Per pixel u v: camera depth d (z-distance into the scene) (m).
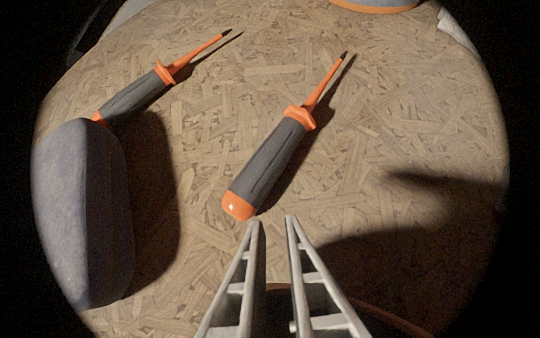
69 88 0.309
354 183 0.183
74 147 0.166
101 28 0.856
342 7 0.271
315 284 0.058
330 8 0.274
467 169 0.171
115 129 0.250
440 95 0.201
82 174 0.156
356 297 0.152
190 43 0.288
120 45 0.323
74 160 0.161
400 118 0.199
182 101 0.247
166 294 0.172
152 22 0.332
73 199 0.147
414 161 0.182
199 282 0.172
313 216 0.178
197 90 0.250
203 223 0.190
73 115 0.278
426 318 0.137
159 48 0.297
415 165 0.180
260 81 0.240
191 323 0.161
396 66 0.222
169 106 0.248
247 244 0.079
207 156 0.215
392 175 0.180
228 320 0.059
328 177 0.188
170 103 0.250
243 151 0.211
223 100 0.238
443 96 0.200
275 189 0.192
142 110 0.253
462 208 0.161
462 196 0.164
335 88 0.222
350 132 0.201
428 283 0.146
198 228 0.189
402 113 0.200
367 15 0.259
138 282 0.179
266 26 0.276
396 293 0.148
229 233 0.184
